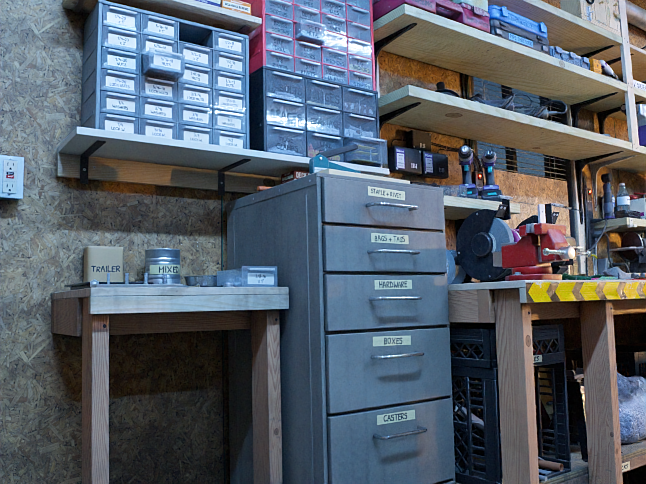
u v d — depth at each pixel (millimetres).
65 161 1679
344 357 1492
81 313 1396
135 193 1805
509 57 2503
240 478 1782
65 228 1680
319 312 1482
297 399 1547
